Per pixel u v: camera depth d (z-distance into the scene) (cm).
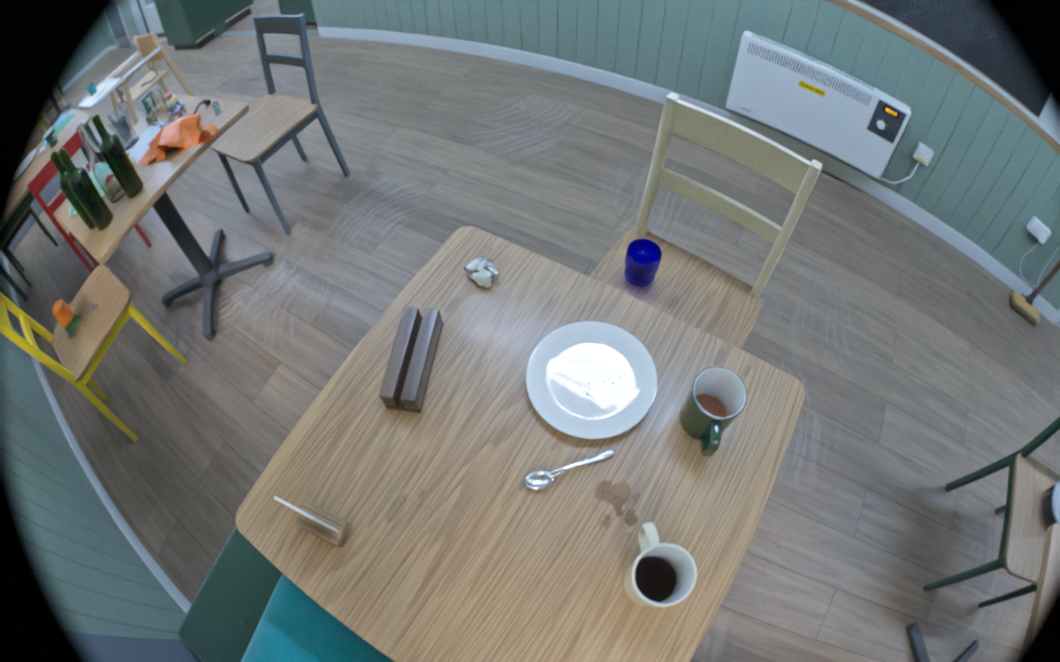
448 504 71.7
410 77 258.9
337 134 233.2
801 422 157.1
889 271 190.4
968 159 161.9
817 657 118.1
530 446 76.2
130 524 133.2
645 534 66.4
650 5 197.2
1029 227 155.9
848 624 122.3
